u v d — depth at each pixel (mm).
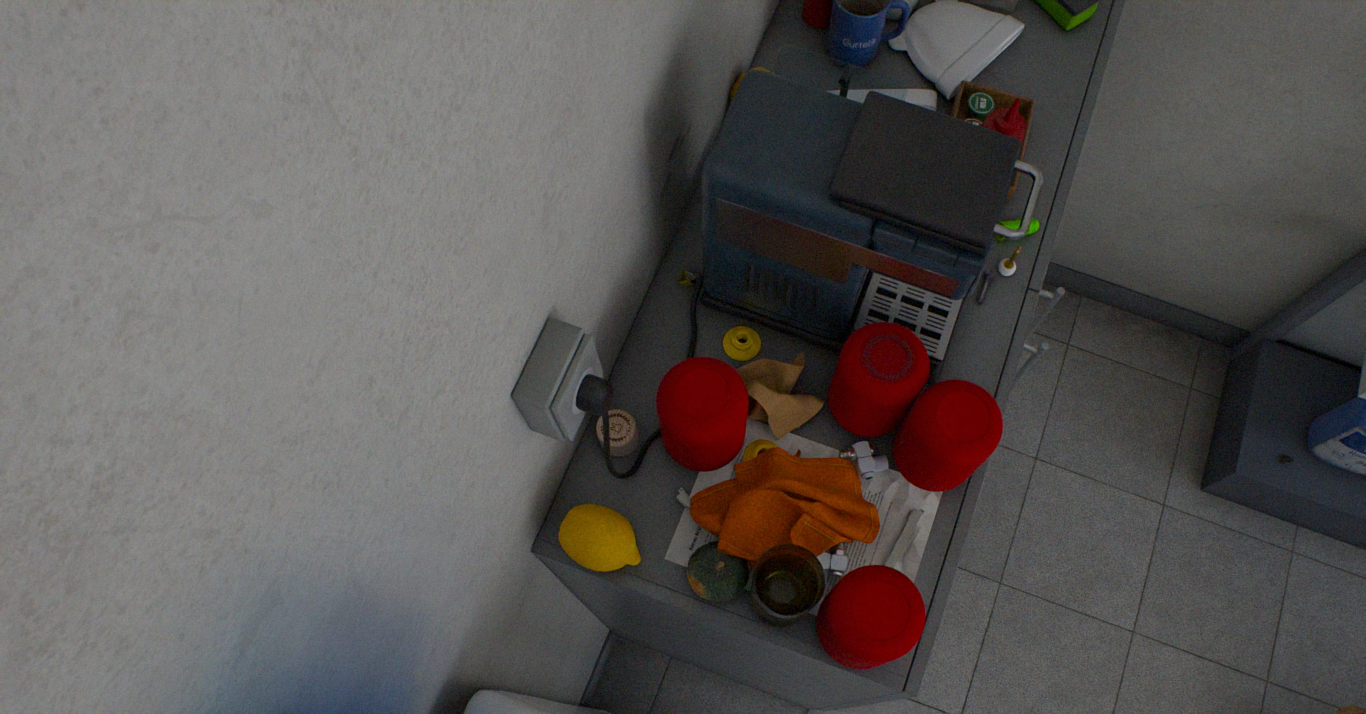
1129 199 1730
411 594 688
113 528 353
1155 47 1395
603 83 692
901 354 904
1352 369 1880
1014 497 1929
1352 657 1847
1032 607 1863
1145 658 1838
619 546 917
